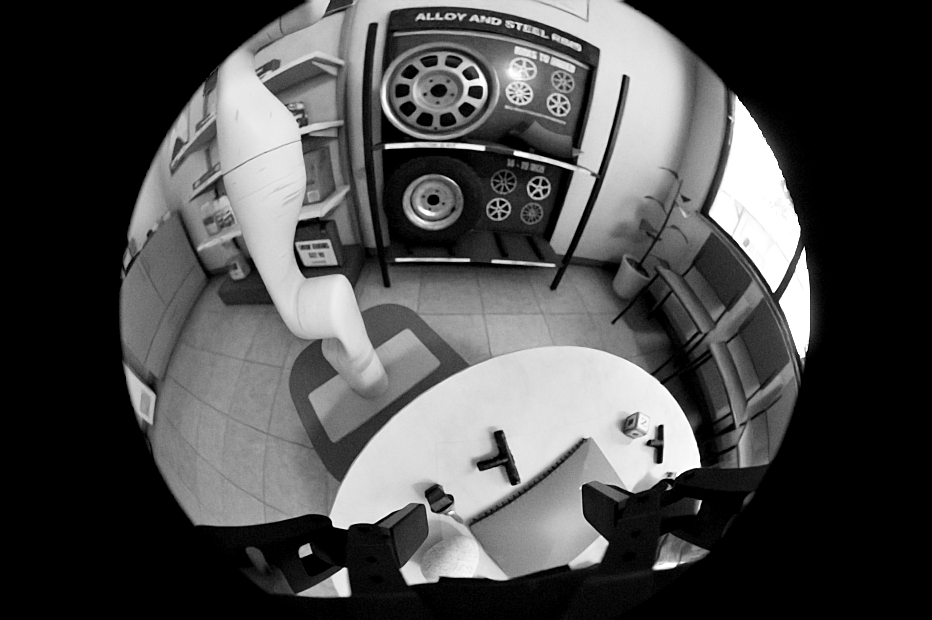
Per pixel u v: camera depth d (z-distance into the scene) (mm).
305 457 521
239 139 57
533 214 1166
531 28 282
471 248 1100
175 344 514
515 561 121
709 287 681
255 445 466
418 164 734
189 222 569
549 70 496
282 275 191
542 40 336
